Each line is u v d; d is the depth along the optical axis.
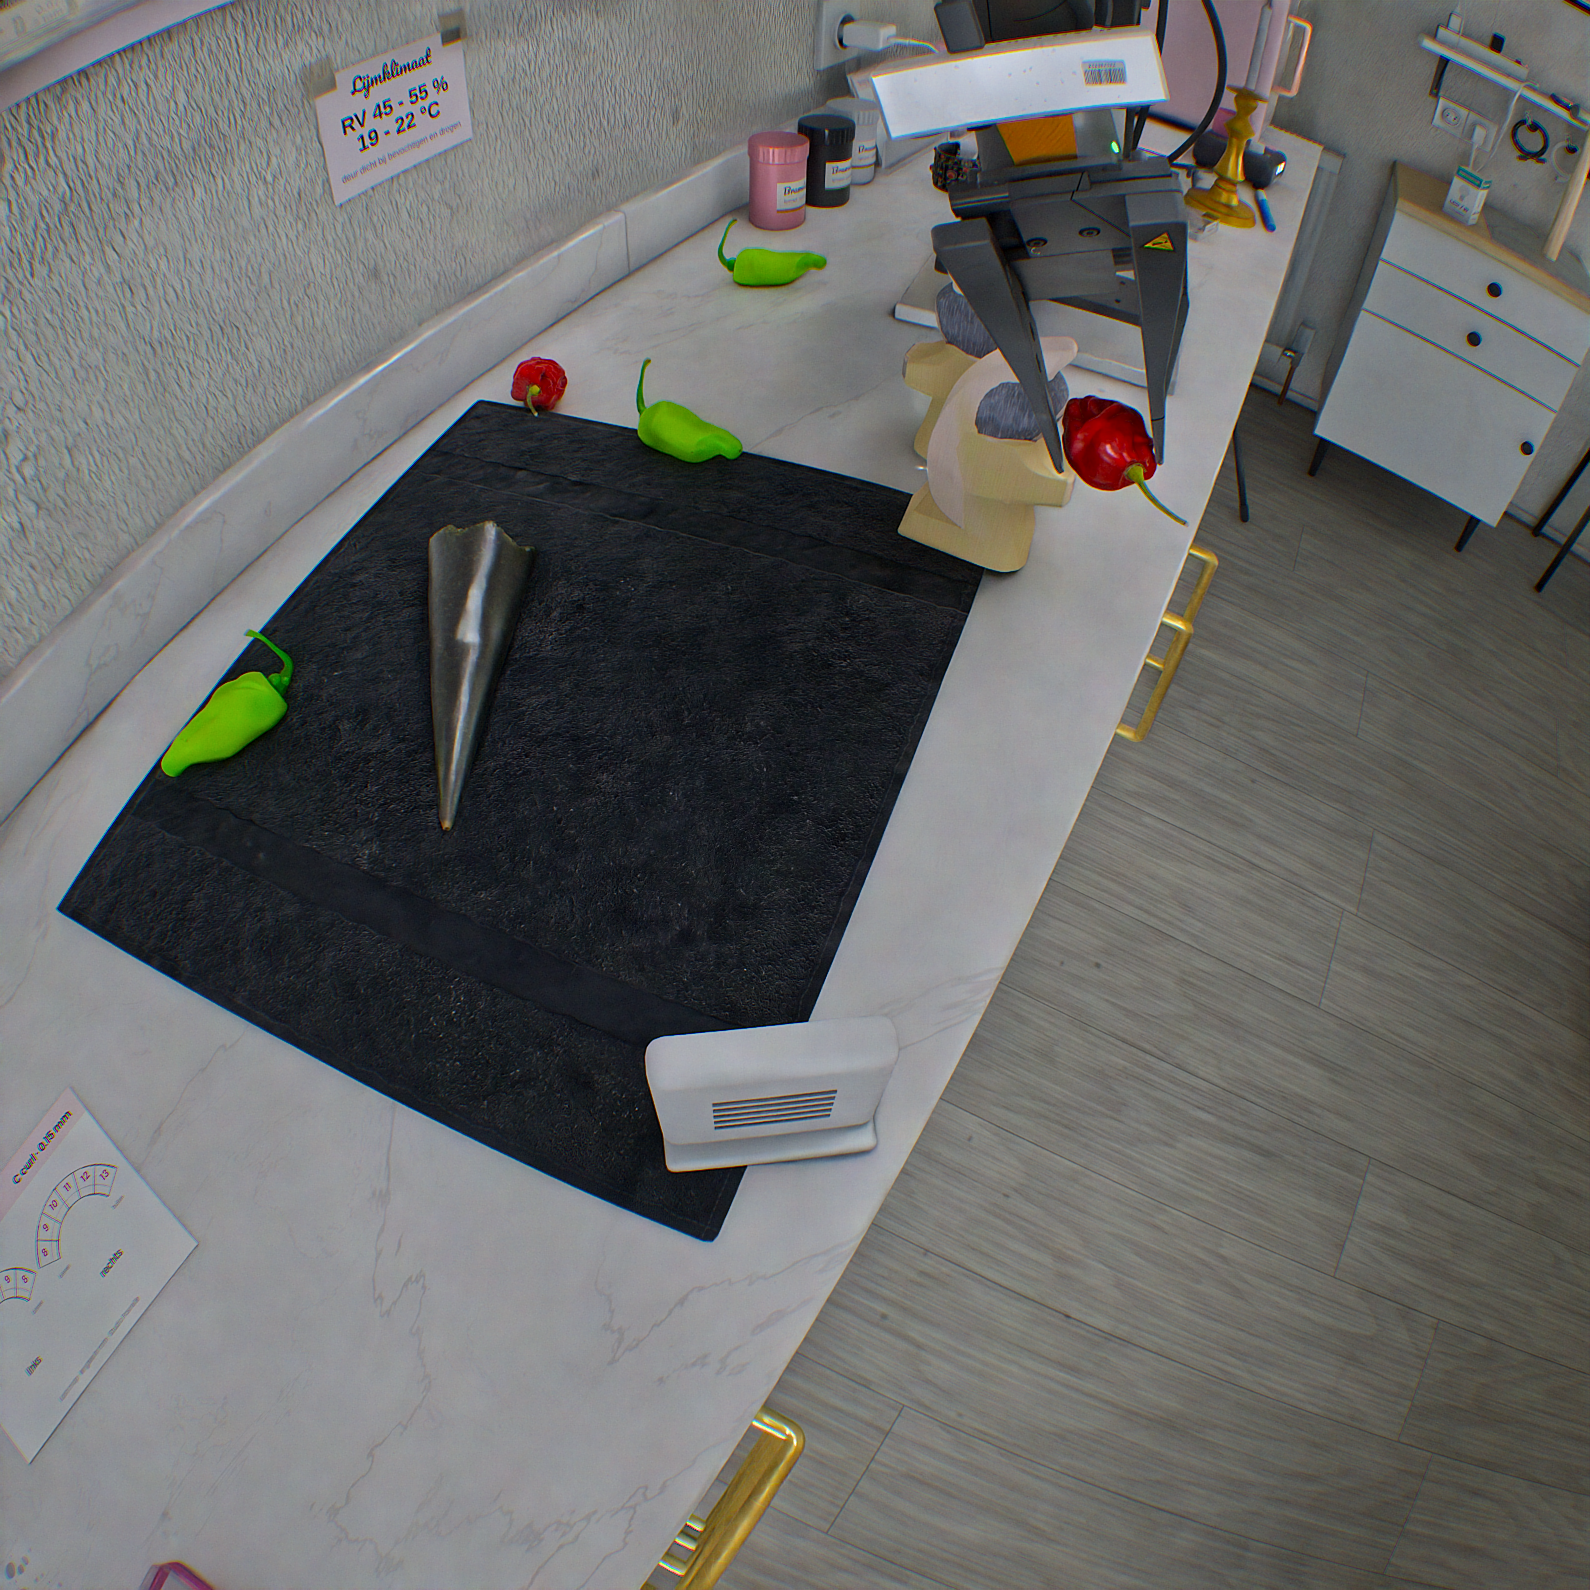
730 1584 0.920
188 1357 0.302
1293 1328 1.087
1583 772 1.631
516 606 0.483
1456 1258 1.119
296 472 0.545
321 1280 0.328
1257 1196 1.198
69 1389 0.283
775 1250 0.347
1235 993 1.372
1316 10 1.474
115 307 0.383
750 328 0.693
